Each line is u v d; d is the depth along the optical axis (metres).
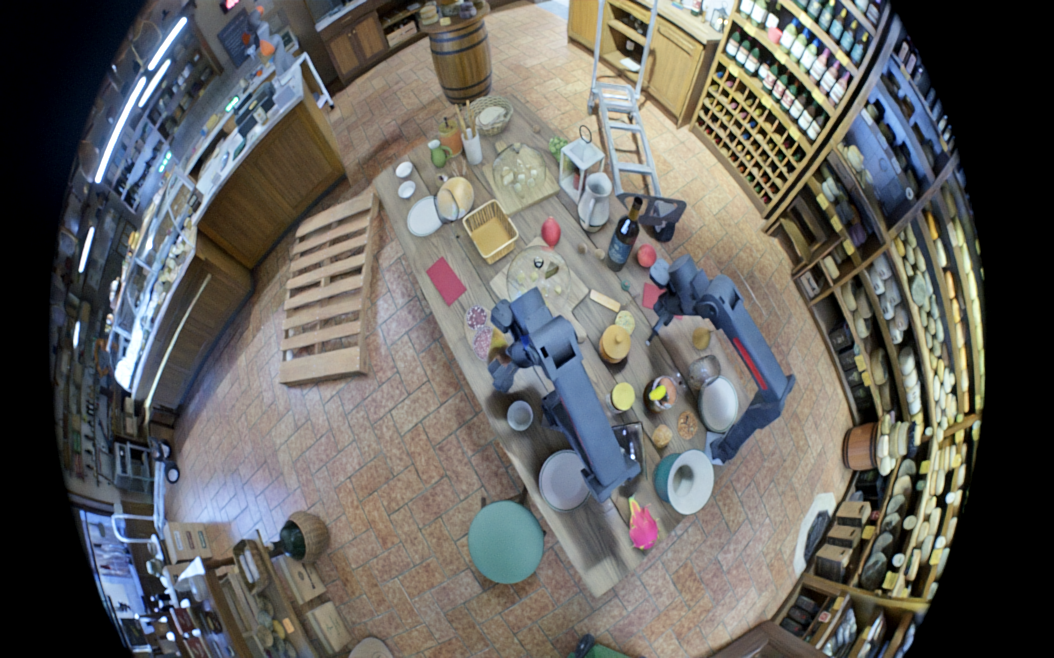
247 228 1.712
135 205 1.123
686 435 0.833
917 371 0.605
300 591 1.201
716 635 1.165
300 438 1.689
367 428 1.683
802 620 0.831
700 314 0.535
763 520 1.333
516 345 0.600
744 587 1.230
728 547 1.331
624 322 0.936
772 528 1.306
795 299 1.673
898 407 0.866
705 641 1.167
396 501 1.566
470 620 1.364
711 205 1.907
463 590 1.417
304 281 1.862
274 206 1.805
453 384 1.715
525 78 2.380
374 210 2.017
